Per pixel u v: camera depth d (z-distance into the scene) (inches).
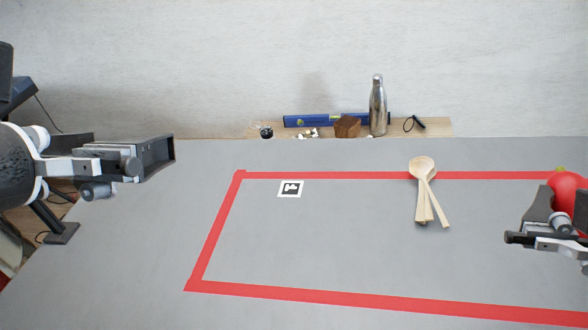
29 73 70.75
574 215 10.74
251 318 25.38
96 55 65.13
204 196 35.43
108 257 31.53
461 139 35.86
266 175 36.31
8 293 30.28
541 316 22.56
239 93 64.97
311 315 24.88
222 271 28.65
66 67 68.14
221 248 30.36
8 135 8.79
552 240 12.92
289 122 63.32
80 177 9.45
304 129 63.02
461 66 54.54
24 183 8.90
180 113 70.52
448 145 35.50
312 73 59.76
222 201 34.53
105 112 73.94
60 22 62.00
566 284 23.79
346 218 30.69
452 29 51.30
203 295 27.32
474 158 33.64
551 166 31.49
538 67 52.61
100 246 32.63
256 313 25.60
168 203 35.48
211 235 31.57
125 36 61.52
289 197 33.56
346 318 24.35
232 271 28.51
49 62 68.09
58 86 71.61
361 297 25.28
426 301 24.37
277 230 30.87
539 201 14.65
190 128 72.63
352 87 60.13
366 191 32.64
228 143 41.41
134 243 32.27
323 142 38.87
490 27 50.23
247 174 36.87
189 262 29.79
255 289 27.01
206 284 27.98
